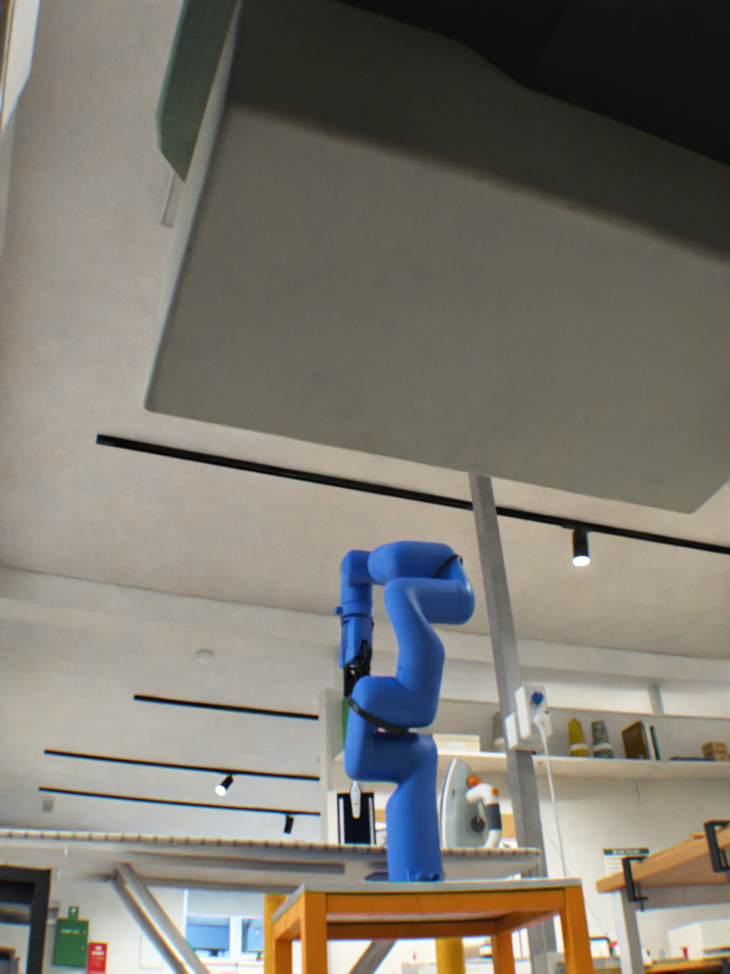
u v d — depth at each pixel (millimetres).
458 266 292
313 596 4350
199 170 291
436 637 1557
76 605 4053
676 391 347
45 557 3979
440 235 281
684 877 2122
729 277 298
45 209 2449
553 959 1753
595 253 288
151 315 2810
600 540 4037
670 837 4439
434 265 291
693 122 329
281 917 1424
